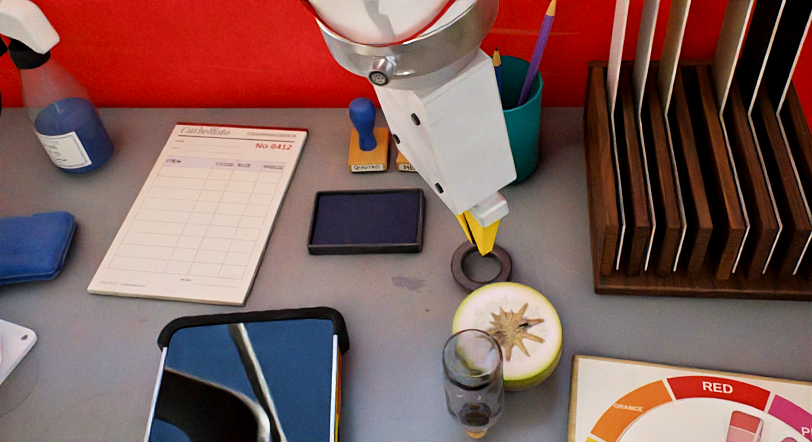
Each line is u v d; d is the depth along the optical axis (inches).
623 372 22.75
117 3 30.38
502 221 27.72
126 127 33.05
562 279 25.82
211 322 24.11
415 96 13.49
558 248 26.69
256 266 27.07
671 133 27.27
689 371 22.60
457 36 12.45
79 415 24.07
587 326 24.54
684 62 28.06
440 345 24.54
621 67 28.20
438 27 12.14
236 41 31.12
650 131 26.28
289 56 31.39
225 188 29.72
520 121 26.59
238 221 28.51
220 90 33.09
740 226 22.92
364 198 28.53
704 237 23.32
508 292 23.41
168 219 28.90
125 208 29.84
